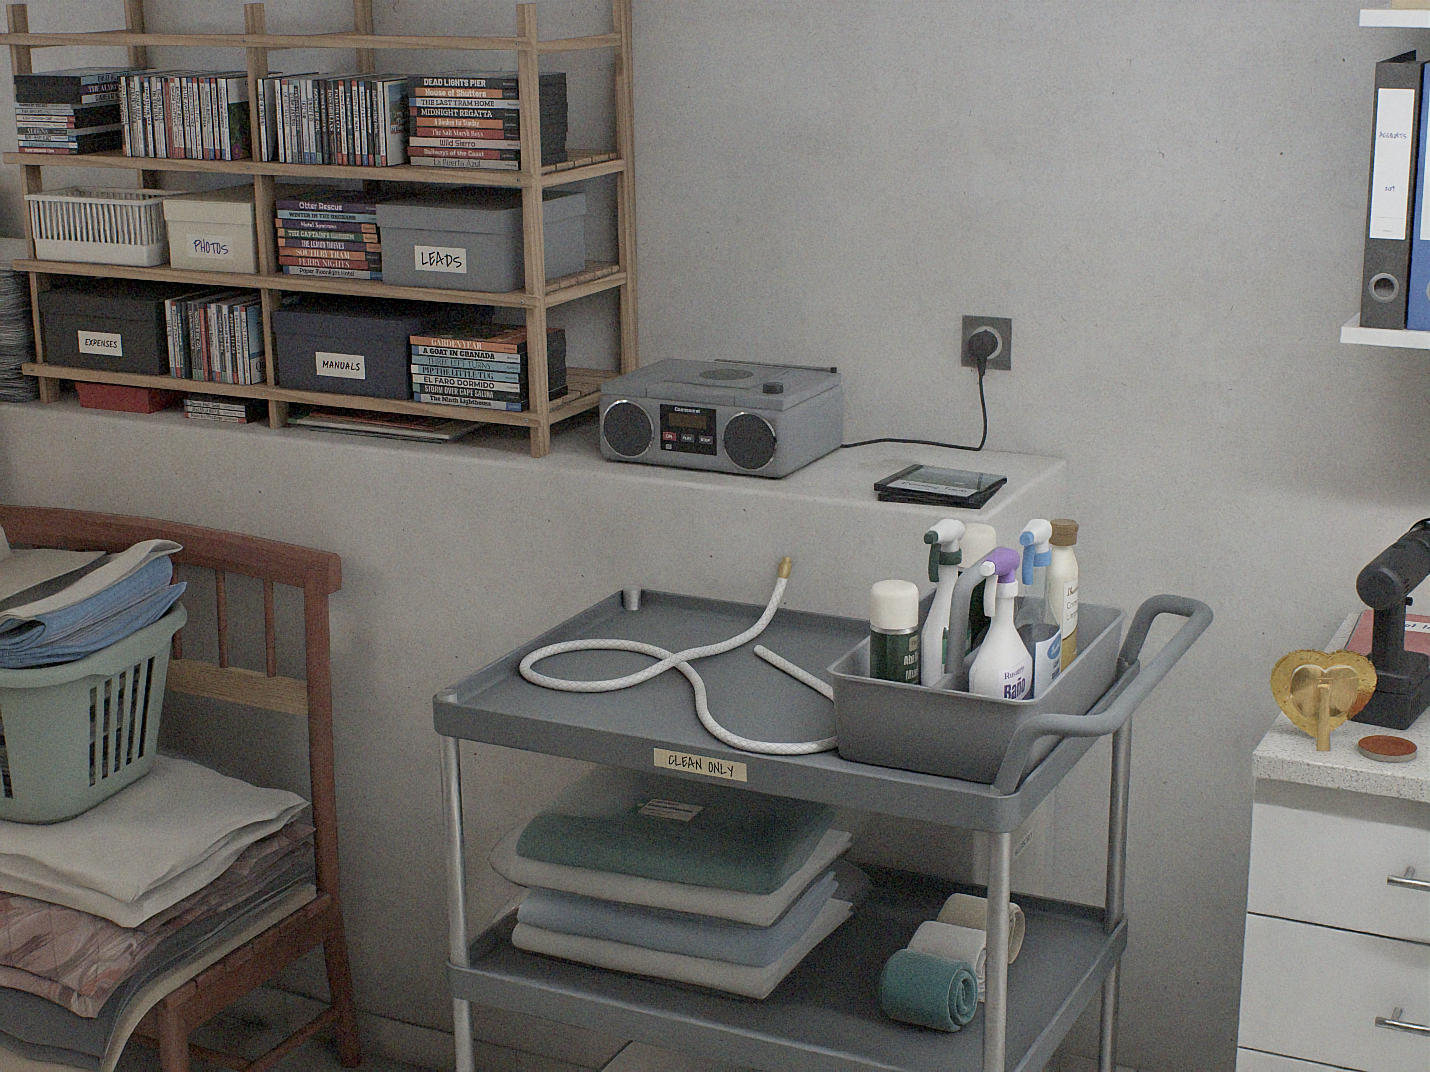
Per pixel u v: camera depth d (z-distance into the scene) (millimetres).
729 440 3103
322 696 3398
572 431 3412
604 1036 3412
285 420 3469
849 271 3296
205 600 3556
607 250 3473
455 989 2805
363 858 3543
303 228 3347
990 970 2455
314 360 3377
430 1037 3563
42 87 3445
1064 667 2697
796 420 3098
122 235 3627
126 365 3550
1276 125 2960
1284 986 2640
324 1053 3638
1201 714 3221
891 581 2531
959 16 3121
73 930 3108
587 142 3441
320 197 3368
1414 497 3002
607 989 2786
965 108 3151
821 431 3183
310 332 3363
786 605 3074
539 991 2743
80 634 3231
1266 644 3150
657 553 3147
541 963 2858
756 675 2851
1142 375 3133
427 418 3398
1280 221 2990
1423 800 2487
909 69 3174
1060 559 2676
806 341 3357
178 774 3446
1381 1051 2605
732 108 3315
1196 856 3281
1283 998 2645
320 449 3373
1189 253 3058
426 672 3389
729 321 3408
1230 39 2959
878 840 3102
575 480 3179
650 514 3136
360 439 3379
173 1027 3152
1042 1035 2607
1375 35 2873
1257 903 2629
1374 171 2613
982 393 3230
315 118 3259
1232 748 3213
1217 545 3146
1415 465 2991
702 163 3361
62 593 3205
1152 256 3083
